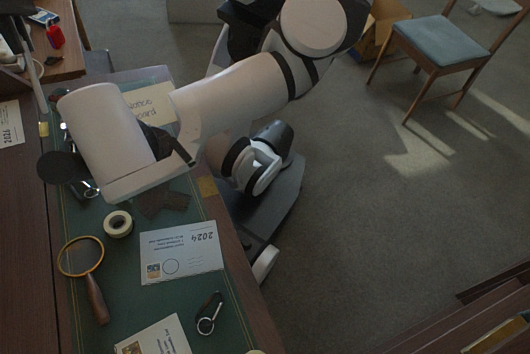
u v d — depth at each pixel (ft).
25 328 1.868
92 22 7.675
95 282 2.015
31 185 2.396
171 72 6.957
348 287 4.678
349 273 4.802
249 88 1.206
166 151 1.784
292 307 4.434
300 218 5.247
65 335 1.873
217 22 8.183
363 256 4.983
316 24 1.180
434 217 5.538
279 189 4.865
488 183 6.110
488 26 9.659
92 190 2.404
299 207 5.365
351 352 4.190
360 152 6.217
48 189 2.396
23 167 2.476
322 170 5.865
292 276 4.683
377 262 4.950
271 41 1.307
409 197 5.726
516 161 6.526
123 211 2.291
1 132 2.631
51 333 1.868
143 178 1.115
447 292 4.795
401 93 7.391
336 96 7.089
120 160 1.097
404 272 4.904
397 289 4.740
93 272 2.090
